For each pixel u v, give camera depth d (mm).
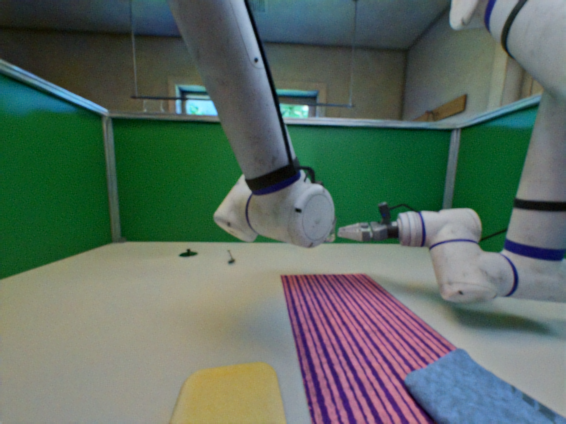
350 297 600
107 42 1669
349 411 290
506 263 453
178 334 440
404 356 389
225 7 217
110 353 387
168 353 390
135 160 1118
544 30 262
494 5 344
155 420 277
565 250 422
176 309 531
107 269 776
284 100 1886
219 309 535
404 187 1198
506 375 358
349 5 1365
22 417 278
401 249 1130
